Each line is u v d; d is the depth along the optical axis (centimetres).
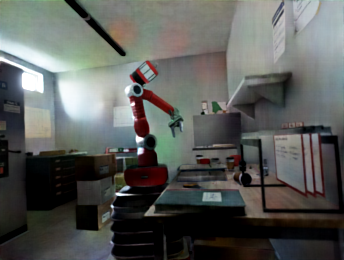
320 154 71.5
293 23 103.5
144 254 137.5
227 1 249.9
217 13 273.1
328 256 84.7
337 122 73.8
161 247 72.9
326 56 77.9
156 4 249.0
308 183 75.6
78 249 202.0
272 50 136.3
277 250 150.8
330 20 74.2
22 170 247.0
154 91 416.0
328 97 78.2
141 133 151.1
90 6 246.6
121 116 426.8
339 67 70.9
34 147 399.4
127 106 425.3
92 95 440.9
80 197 250.2
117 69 432.1
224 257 81.8
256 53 176.1
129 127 423.5
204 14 273.9
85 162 249.5
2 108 226.8
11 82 239.1
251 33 189.0
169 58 412.2
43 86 430.3
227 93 389.7
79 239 223.3
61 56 380.3
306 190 71.6
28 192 338.2
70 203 364.4
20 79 251.1
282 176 93.9
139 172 143.9
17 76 247.2
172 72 410.3
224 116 264.8
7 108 232.4
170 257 139.0
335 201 77.8
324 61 79.4
